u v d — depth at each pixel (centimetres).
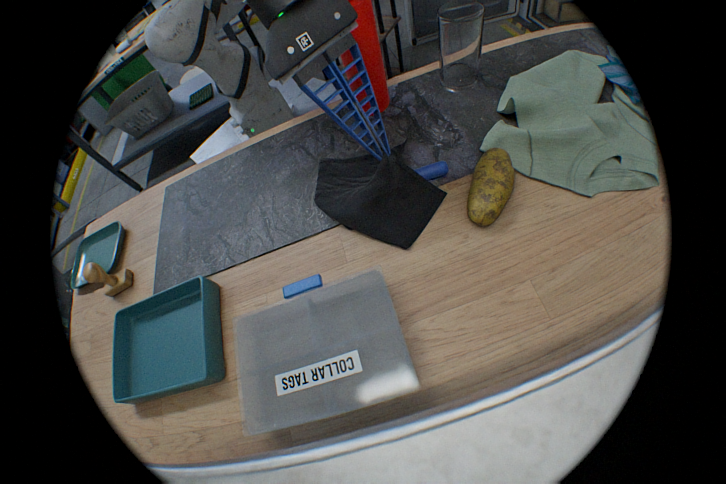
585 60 35.8
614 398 6.7
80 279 43.7
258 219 38.4
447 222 31.6
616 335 6.8
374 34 32.2
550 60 36.5
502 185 28.3
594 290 24.6
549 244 27.7
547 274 26.5
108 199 210.6
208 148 81.0
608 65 33.8
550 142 30.3
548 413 7.2
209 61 52.5
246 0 21.9
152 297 33.3
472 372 24.5
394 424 7.6
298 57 23.4
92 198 221.2
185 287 33.6
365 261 32.0
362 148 39.5
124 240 44.9
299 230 35.8
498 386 7.7
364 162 38.0
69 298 52.8
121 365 31.4
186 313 34.2
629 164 28.4
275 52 22.5
